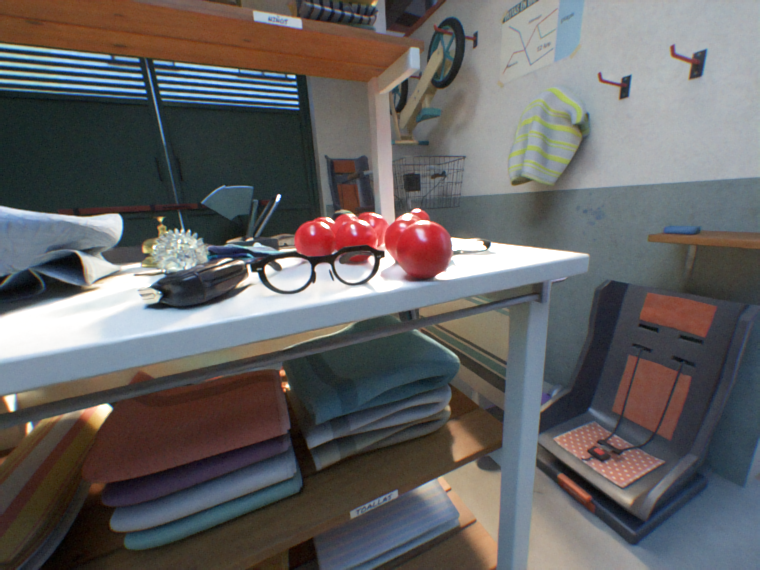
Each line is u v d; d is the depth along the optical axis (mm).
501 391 734
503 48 1561
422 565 736
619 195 1208
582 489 974
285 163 2866
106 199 2396
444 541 785
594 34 1196
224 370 305
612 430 1135
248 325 278
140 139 2404
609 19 1145
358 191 2804
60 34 578
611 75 1168
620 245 1233
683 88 997
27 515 431
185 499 454
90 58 2197
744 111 891
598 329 1160
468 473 1133
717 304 943
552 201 1460
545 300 477
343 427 553
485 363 770
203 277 300
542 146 1249
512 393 571
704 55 941
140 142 2408
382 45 685
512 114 1579
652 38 1046
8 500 441
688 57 976
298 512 510
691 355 985
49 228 347
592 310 1149
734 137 916
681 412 993
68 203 2311
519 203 1627
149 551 463
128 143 2380
